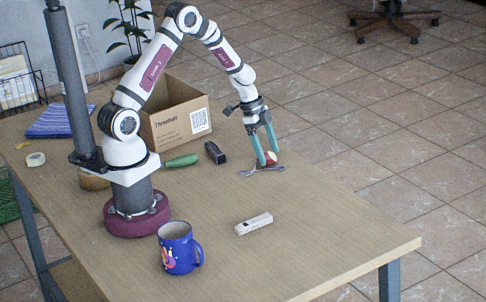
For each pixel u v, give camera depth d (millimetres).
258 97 2182
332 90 4610
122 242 1953
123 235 1964
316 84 4708
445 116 4180
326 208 1997
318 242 1871
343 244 1854
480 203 3428
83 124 1915
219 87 4811
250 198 2075
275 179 2148
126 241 1955
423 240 3232
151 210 1968
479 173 3645
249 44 5406
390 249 1819
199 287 1765
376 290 2983
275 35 5511
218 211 2035
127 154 1889
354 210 1976
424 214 3399
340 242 1863
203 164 2262
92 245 1954
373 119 4232
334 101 4477
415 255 3149
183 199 2104
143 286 1788
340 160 3878
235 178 2174
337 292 2995
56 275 2864
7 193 3901
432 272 3044
